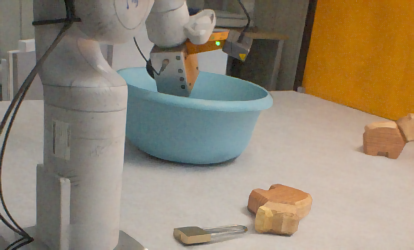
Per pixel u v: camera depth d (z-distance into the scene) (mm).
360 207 1013
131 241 749
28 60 1596
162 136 1044
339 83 1859
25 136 1128
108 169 666
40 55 617
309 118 1615
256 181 1066
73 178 655
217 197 966
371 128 1317
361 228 925
